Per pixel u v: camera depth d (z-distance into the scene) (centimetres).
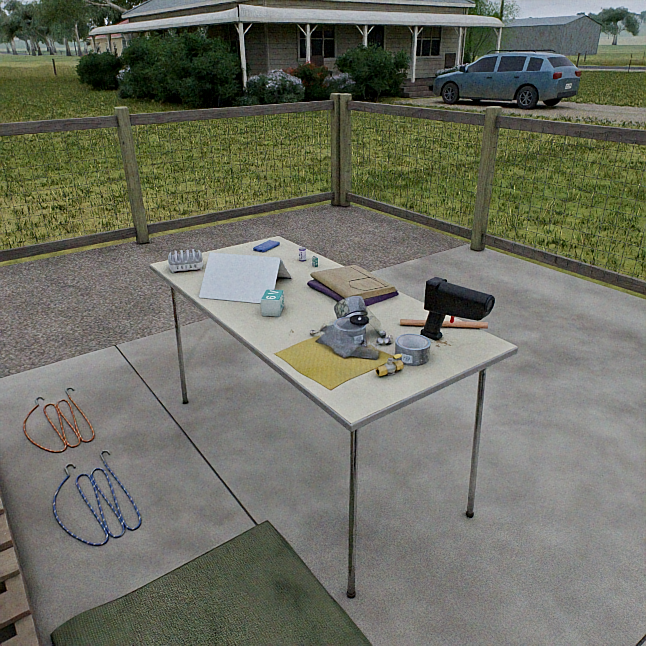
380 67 1792.4
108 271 454.7
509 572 190.1
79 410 277.5
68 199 670.5
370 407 148.8
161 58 1675.5
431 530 207.0
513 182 735.1
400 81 1893.0
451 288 171.1
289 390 293.1
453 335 185.7
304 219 588.7
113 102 1918.6
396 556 196.6
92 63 2509.3
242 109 531.0
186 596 182.2
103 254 493.0
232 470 237.6
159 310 385.3
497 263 462.8
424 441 254.0
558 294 403.6
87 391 294.0
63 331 357.7
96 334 353.5
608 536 203.7
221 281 216.0
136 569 192.6
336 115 592.8
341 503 219.8
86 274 449.0
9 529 193.3
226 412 275.8
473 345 179.3
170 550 199.8
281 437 257.6
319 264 248.3
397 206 621.7
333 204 638.8
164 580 187.9
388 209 575.3
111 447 252.2
